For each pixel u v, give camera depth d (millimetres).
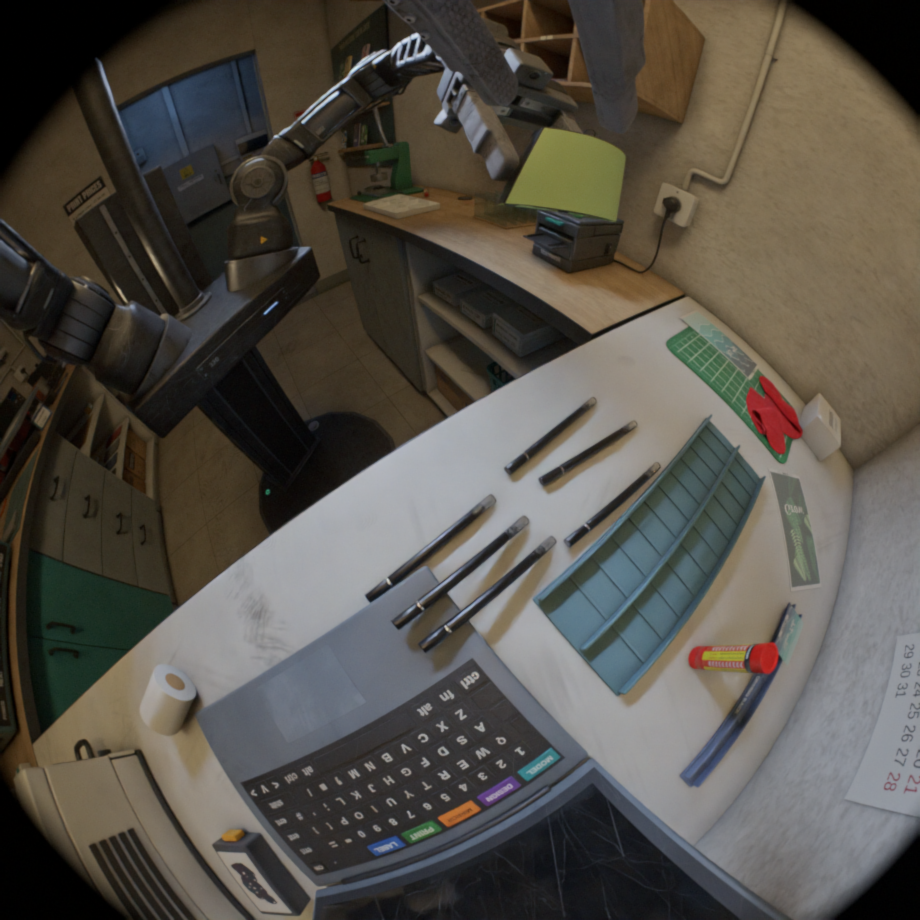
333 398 1503
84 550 463
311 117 226
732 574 265
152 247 212
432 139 734
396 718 191
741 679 208
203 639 212
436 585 246
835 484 327
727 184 289
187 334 311
